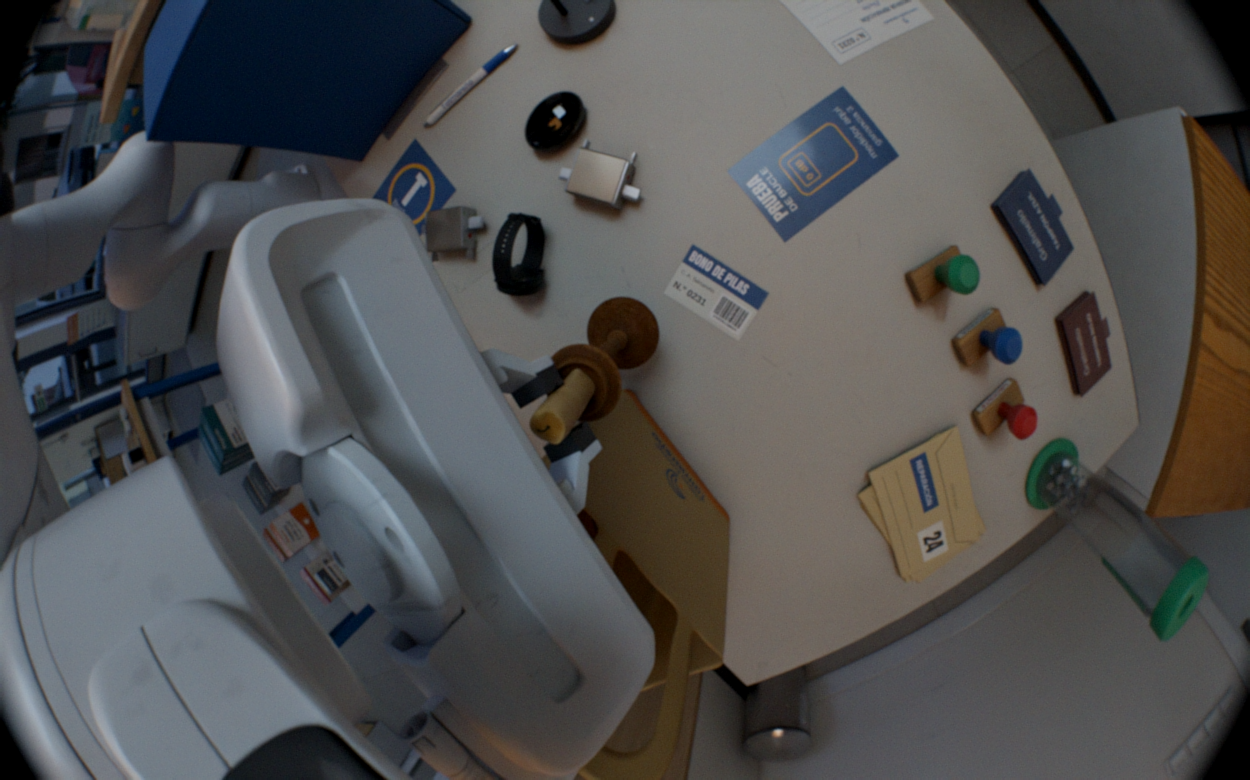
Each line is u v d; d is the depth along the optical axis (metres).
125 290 0.275
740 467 0.423
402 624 0.102
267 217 0.078
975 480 0.358
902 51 0.255
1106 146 0.291
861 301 0.346
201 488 2.486
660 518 0.309
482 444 0.122
